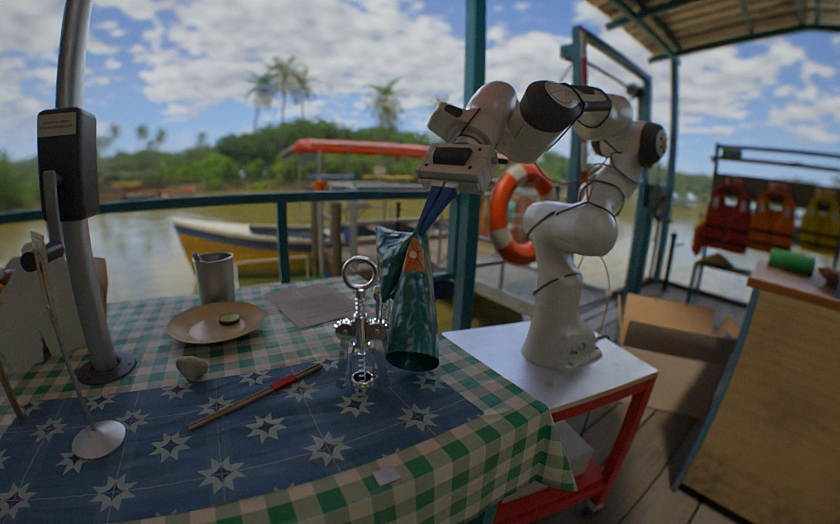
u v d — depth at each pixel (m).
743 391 0.702
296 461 0.312
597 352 0.788
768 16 1.818
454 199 1.690
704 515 0.729
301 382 0.457
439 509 0.332
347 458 0.325
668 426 1.206
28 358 0.350
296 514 0.247
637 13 2.304
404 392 0.450
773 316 0.640
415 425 0.384
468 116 0.547
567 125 0.517
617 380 0.671
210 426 0.340
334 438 0.353
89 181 0.348
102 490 0.212
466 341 0.880
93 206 0.363
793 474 0.525
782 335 0.615
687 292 3.060
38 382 0.326
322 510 0.257
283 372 0.477
